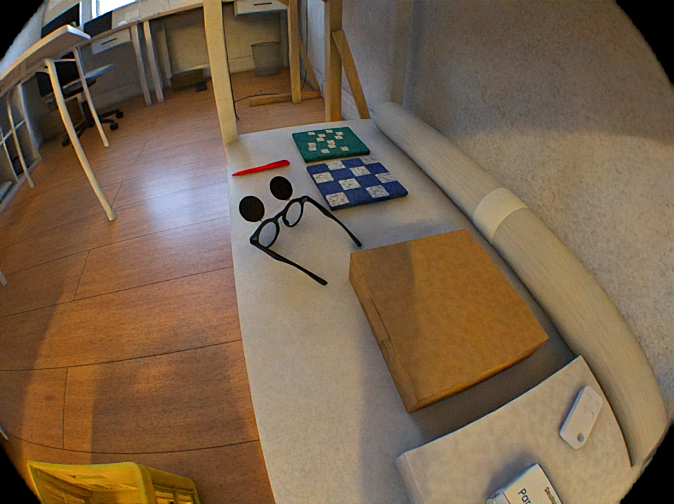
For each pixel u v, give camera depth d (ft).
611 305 0.989
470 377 0.968
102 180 3.815
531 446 0.752
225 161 3.927
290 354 1.240
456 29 1.931
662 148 0.720
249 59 8.252
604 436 0.690
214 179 3.597
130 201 3.344
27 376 1.596
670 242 0.790
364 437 0.991
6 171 3.738
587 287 1.073
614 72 0.853
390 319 1.156
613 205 1.157
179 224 2.986
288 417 1.047
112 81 7.095
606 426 0.718
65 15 4.259
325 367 1.199
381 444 0.969
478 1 1.565
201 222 3.000
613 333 0.900
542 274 1.254
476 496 0.666
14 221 3.246
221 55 2.122
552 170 1.550
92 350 1.905
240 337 2.087
